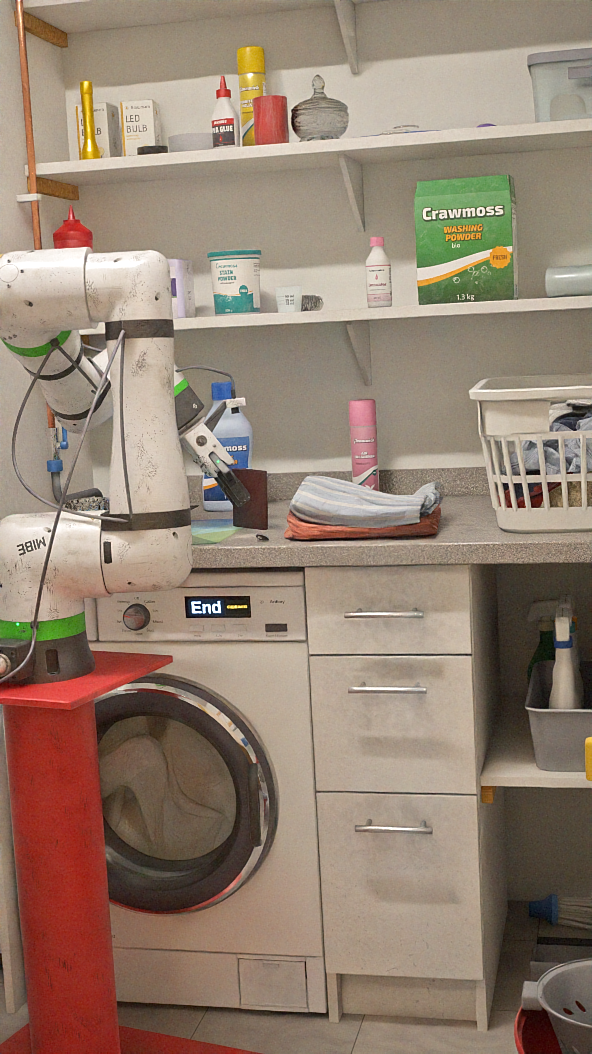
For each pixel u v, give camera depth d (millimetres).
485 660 2636
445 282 2730
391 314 2689
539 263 2868
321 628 2457
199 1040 2544
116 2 2747
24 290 2095
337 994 2575
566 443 2460
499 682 2944
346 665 2457
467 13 2825
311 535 2435
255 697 2524
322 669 2468
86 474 3102
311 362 3000
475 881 2466
